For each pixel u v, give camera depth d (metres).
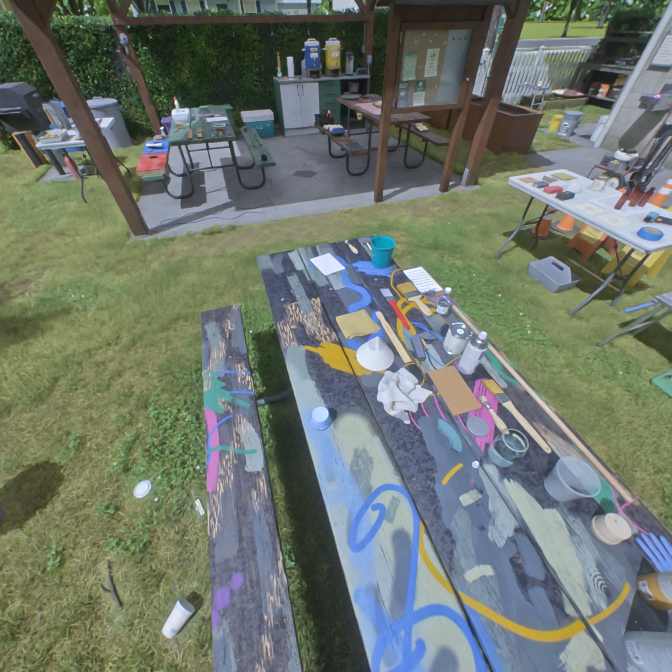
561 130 5.960
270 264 1.655
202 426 1.766
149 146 3.944
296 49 5.931
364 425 1.000
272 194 4.163
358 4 5.460
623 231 1.914
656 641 0.585
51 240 3.320
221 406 1.401
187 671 1.130
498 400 1.050
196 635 1.201
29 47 4.847
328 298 1.451
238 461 1.227
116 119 5.395
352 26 5.972
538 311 2.414
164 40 5.317
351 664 1.144
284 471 1.601
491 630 0.664
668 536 1.040
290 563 1.327
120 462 1.644
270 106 6.442
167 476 1.618
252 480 1.176
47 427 1.811
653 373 2.054
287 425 1.797
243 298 2.567
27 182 4.364
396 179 4.508
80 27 4.927
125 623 1.216
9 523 1.473
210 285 2.739
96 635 1.203
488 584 0.718
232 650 0.861
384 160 3.589
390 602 0.697
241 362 1.579
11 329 2.365
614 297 2.538
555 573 0.735
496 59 3.358
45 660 1.139
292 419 1.842
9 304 2.590
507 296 2.566
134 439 1.751
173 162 5.120
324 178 4.559
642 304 2.502
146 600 1.256
